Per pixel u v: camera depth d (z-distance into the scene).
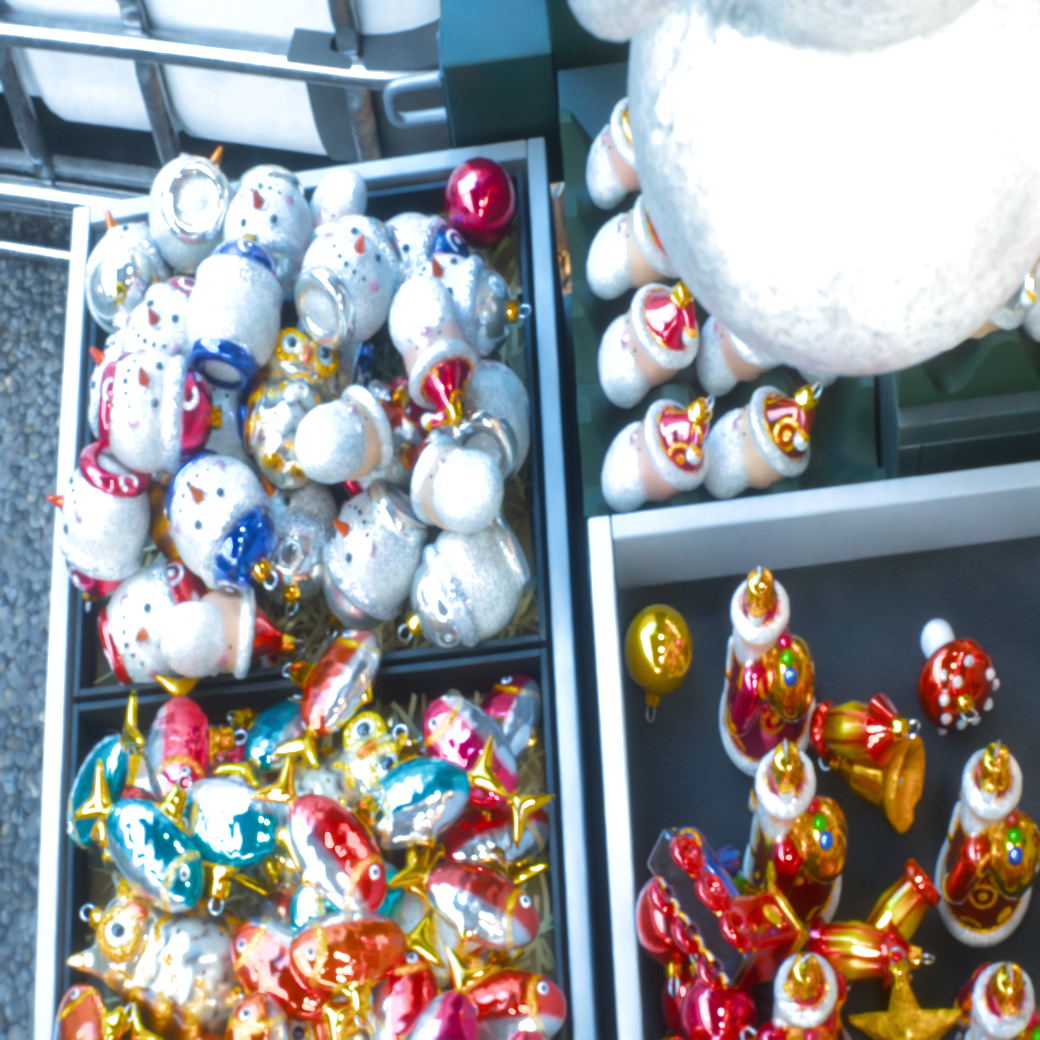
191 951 0.901
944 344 0.266
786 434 0.899
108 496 0.962
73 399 1.043
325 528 0.986
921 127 0.246
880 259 0.252
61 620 0.994
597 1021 0.917
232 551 0.948
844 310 0.256
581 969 0.901
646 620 0.862
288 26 2.040
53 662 0.986
